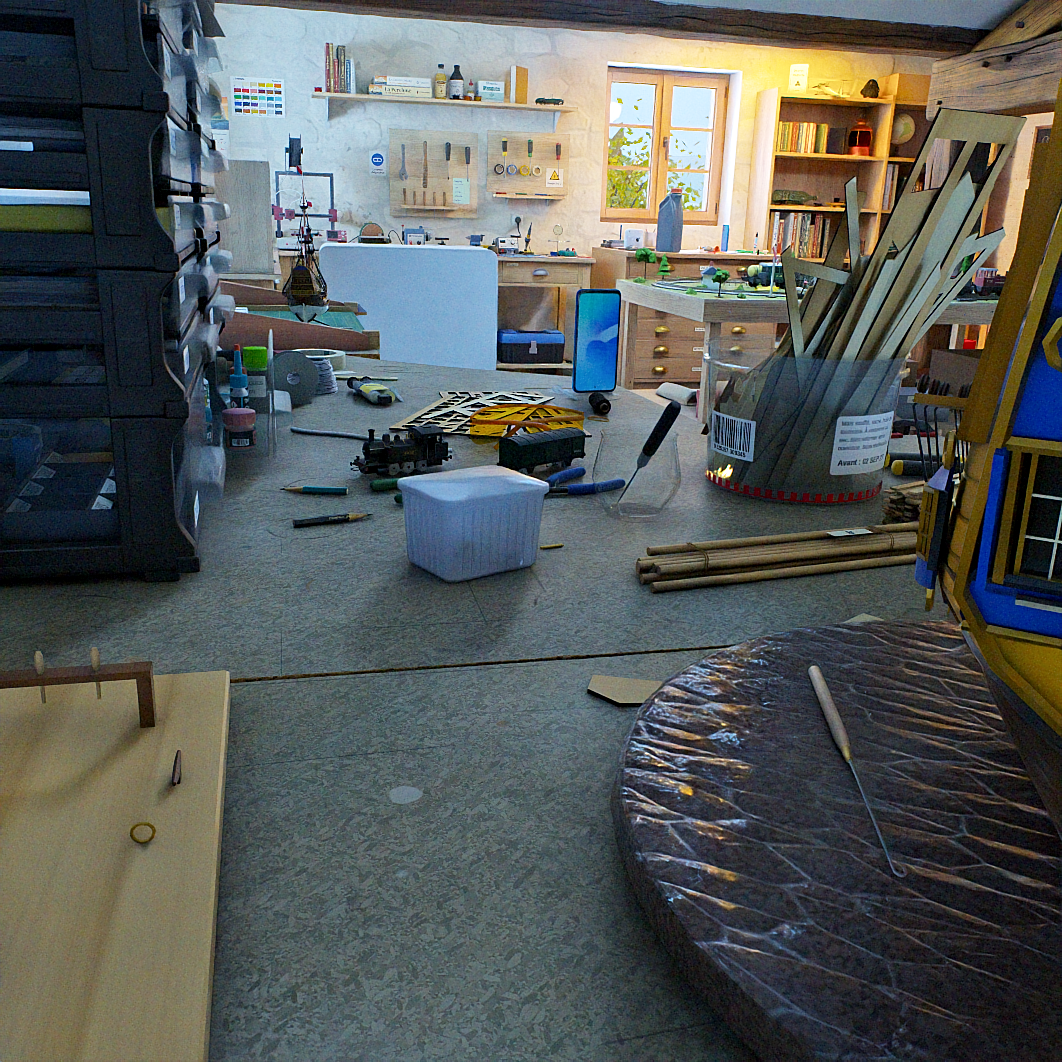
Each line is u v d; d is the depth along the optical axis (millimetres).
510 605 758
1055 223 155
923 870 407
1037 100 4211
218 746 512
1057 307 161
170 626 700
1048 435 172
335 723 576
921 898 390
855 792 461
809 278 4275
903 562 876
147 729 526
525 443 1102
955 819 442
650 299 4156
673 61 6409
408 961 396
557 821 491
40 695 558
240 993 377
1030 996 342
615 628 723
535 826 486
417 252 4720
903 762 488
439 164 6251
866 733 514
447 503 1013
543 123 6339
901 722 527
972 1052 318
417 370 1825
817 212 6900
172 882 409
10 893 399
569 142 6392
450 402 1504
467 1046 357
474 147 6269
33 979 356
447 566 836
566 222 6556
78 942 375
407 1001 376
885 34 4532
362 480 1086
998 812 449
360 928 414
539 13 4173
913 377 4546
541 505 1017
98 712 542
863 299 969
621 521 974
